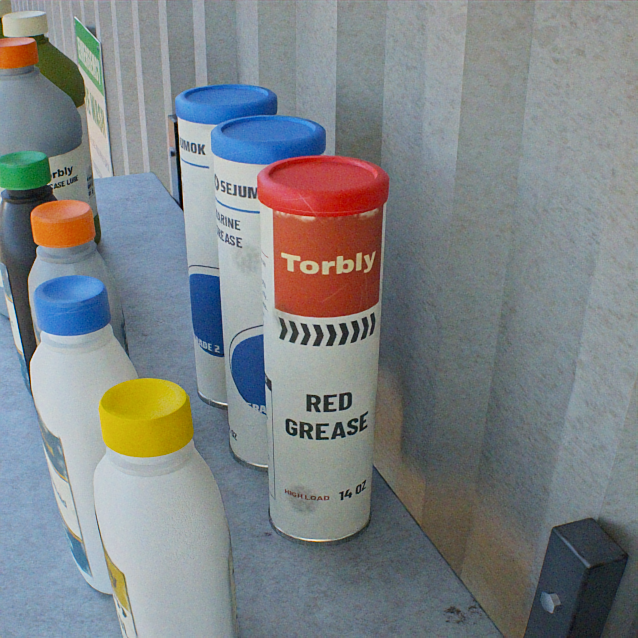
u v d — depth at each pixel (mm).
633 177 342
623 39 362
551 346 465
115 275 832
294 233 420
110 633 466
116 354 432
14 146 663
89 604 484
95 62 1468
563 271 441
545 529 458
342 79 583
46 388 425
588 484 414
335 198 407
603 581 392
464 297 507
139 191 1013
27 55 655
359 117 594
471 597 492
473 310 509
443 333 523
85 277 430
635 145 337
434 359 539
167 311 773
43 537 530
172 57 996
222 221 504
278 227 423
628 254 355
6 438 615
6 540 527
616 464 392
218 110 527
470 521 593
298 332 449
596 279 378
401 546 528
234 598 380
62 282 426
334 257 424
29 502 558
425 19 509
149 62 1137
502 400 523
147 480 345
